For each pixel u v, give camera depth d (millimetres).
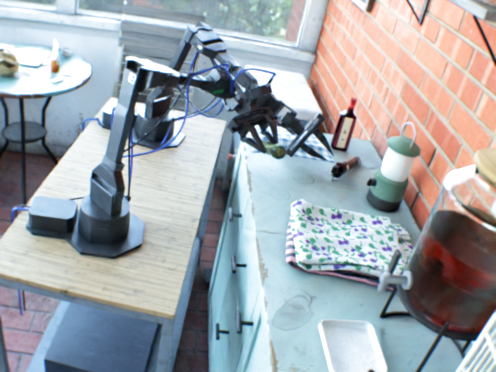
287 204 1316
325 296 1047
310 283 1073
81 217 1230
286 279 1069
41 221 1223
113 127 1175
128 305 1105
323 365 888
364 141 1749
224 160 2966
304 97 2270
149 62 1179
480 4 882
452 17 1295
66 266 1162
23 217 1274
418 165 1407
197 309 2110
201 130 1889
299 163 1517
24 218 1271
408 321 1026
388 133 1638
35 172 2692
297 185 1406
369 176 1537
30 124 2328
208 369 1856
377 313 1030
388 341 967
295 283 1064
